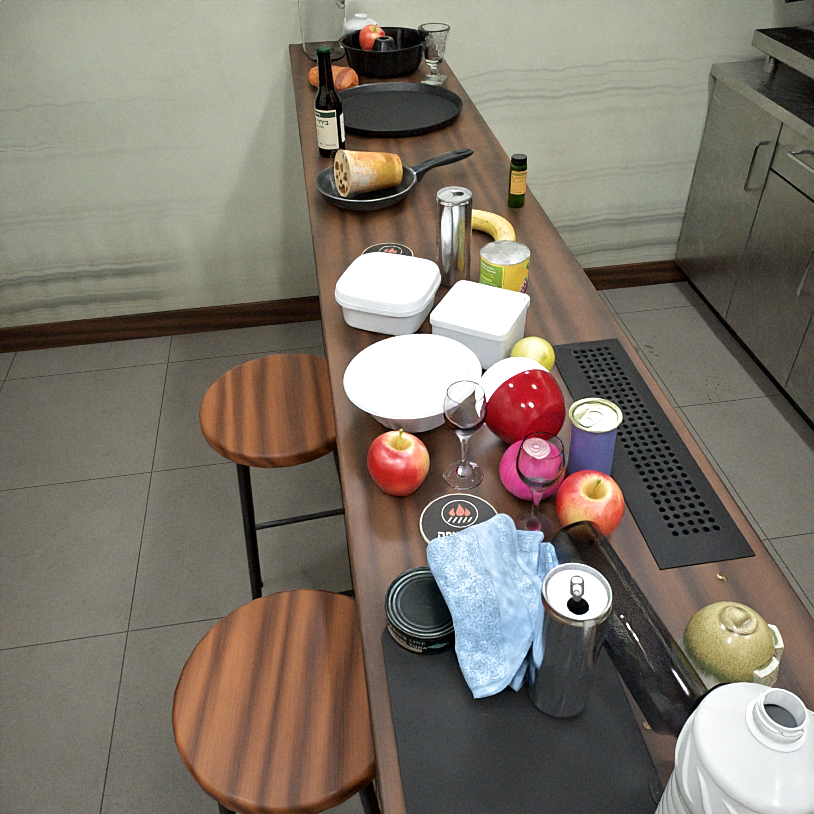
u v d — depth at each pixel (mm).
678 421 1009
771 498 2315
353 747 987
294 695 1044
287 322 3107
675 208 3069
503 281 1155
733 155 2682
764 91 2465
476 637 722
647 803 637
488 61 2592
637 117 2801
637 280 3244
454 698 712
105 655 1956
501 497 912
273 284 3004
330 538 2235
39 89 2433
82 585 2126
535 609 742
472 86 2636
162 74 2460
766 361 2628
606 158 2884
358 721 1014
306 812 943
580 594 613
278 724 1013
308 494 2373
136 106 2509
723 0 2586
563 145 2825
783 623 771
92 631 2011
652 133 2849
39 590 2117
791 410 2624
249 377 1596
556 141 2810
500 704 706
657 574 820
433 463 959
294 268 2974
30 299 2885
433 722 694
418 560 842
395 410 1038
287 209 2816
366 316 1162
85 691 1880
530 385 916
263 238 2874
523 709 702
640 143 2867
